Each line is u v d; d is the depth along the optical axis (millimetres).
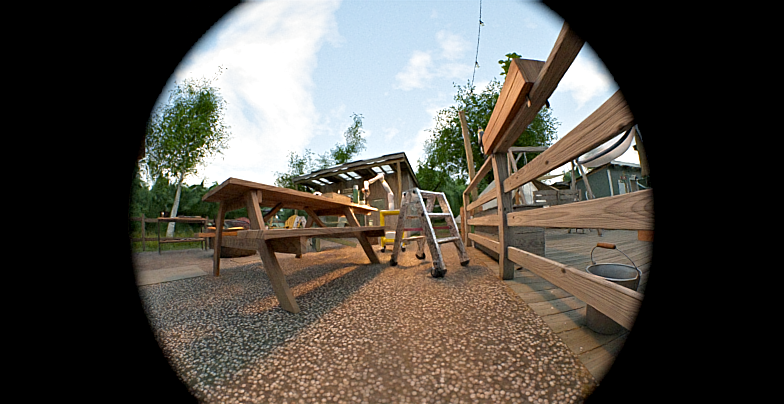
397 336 562
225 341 380
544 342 353
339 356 445
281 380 300
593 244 1354
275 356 392
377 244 3996
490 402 225
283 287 736
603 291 216
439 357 426
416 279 1255
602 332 234
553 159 442
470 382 304
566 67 240
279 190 1032
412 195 1520
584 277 303
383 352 473
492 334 486
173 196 15578
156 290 461
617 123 134
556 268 459
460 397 264
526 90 442
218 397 153
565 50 185
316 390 294
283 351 427
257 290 953
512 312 595
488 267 1360
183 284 735
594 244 1341
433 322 640
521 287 821
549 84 345
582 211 324
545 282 796
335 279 1322
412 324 641
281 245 784
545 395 176
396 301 885
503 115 678
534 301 628
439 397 276
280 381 295
